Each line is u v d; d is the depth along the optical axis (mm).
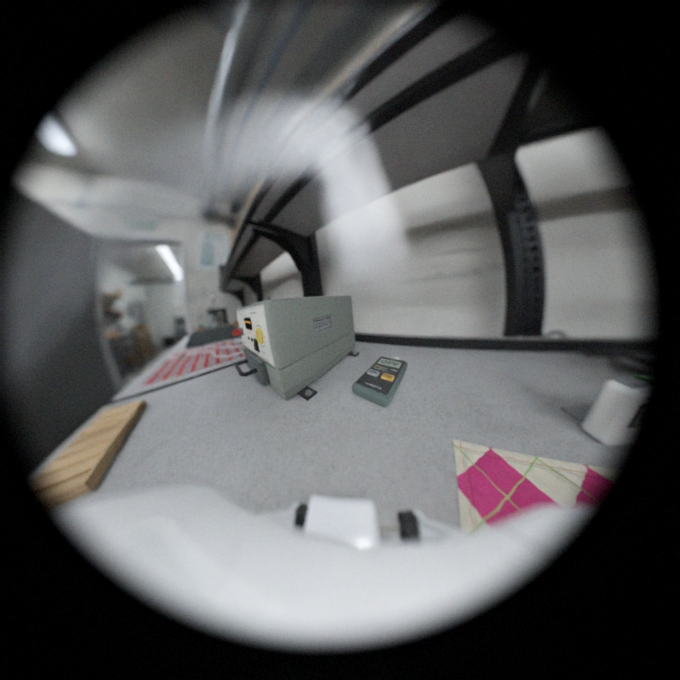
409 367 220
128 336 1223
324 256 676
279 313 176
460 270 288
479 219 209
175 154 472
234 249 525
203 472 57
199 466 61
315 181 247
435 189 269
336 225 586
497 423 57
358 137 125
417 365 219
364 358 303
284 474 71
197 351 451
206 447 84
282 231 448
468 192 204
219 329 652
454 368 170
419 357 247
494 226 185
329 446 99
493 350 167
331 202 336
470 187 194
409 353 279
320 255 694
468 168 174
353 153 170
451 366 179
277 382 180
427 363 215
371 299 537
